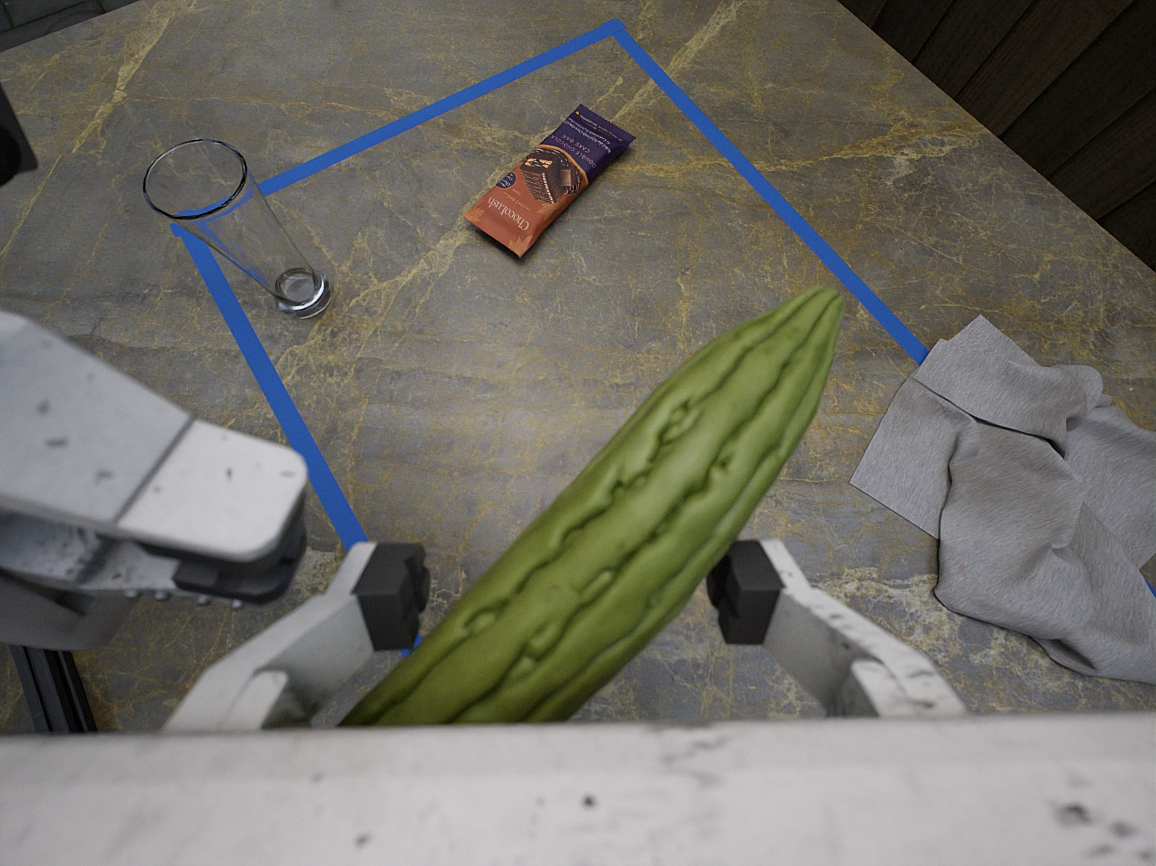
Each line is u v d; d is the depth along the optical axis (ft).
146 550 0.224
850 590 1.239
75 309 1.444
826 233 1.566
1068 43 1.980
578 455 1.334
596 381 1.400
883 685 0.235
